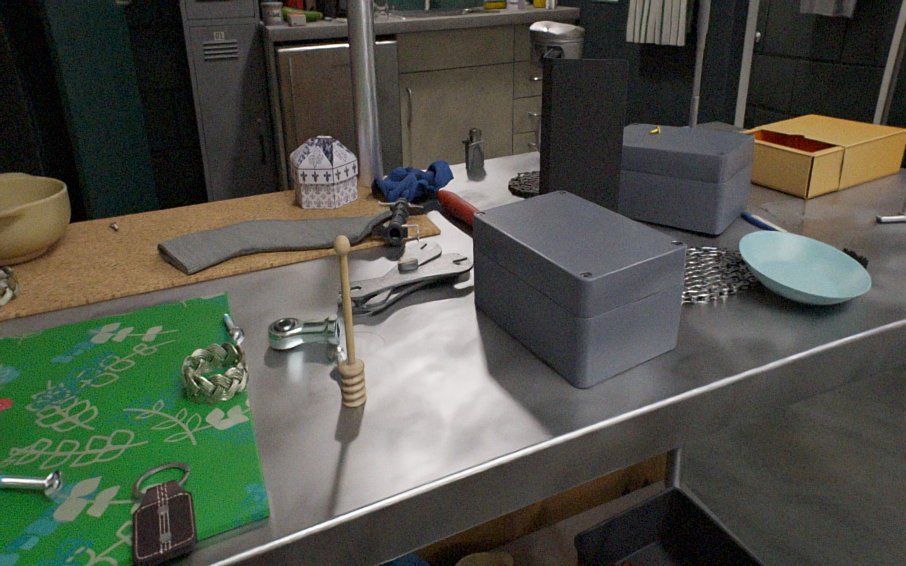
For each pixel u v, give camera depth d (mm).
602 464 489
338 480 433
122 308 659
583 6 3204
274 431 480
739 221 823
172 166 3133
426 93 3052
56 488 422
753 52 3579
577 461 477
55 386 532
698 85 1049
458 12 3383
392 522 421
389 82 2923
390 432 475
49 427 486
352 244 780
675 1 2531
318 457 454
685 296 635
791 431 2007
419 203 918
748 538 1651
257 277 715
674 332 557
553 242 550
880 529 1683
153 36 2956
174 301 670
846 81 3124
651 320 536
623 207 841
